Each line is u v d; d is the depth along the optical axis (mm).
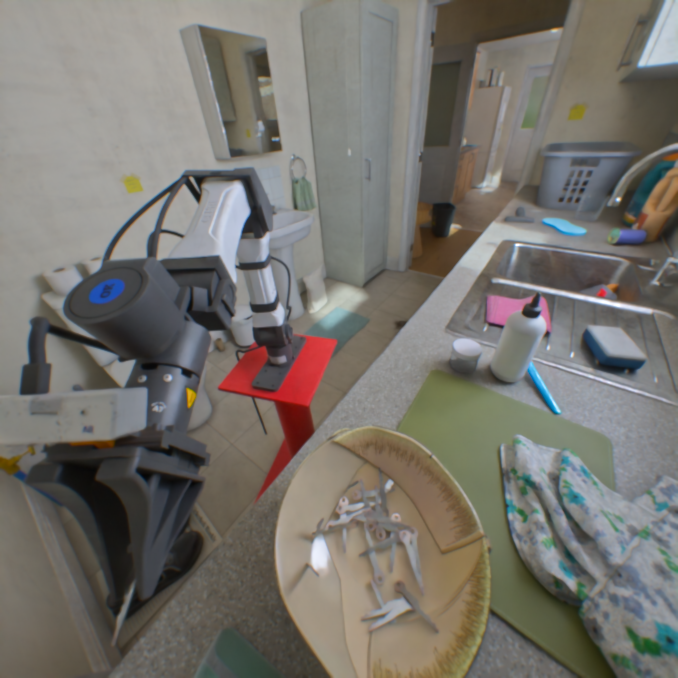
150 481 193
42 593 826
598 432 454
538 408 497
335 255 2769
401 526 350
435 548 334
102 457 172
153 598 987
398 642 269
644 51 883
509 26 2761
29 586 801
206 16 1455
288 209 2194
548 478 394
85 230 1325
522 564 327
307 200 2323
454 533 326
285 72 1913
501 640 283
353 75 1860
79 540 1147
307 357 738
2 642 608
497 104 5254
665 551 304
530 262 1128
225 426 1552
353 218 2427
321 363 716
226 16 1528
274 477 1298
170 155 1513
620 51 1505
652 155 703
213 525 1164
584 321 704
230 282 318
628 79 1340
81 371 1483
